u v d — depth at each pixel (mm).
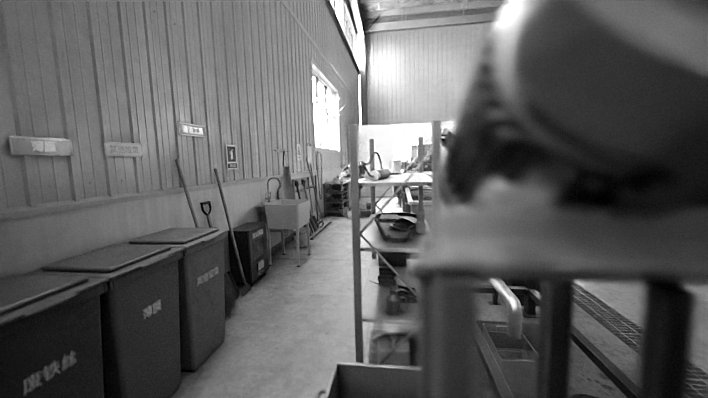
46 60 1683
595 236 267
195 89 2918
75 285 1289
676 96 166
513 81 287
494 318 2222
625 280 403
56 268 1487
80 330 1287
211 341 2216
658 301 447
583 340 1593
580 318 2595
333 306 2930
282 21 5147
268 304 3008
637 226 265
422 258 270
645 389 472
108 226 2015
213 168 3188
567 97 215
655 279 359
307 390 1859
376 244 1656
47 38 1689
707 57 149
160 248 1766
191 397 1828
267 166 4465
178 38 2696
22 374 1089
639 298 2925
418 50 14735
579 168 278
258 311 2870
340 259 4332
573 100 212
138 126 2271
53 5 1707
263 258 3699
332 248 4894
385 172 1864
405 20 14538
